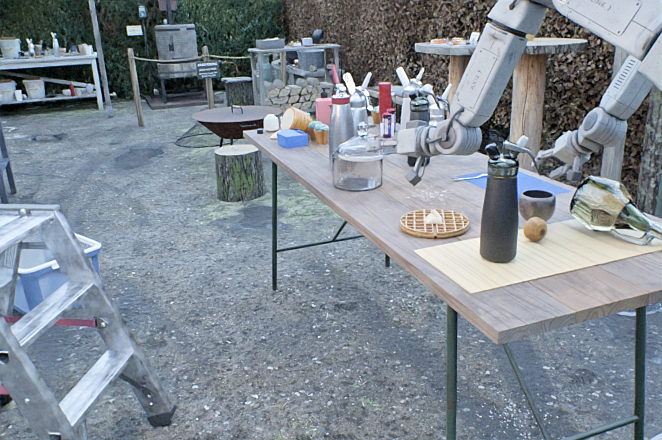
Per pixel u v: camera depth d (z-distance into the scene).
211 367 2.313
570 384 2.123
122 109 8.485
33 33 8.582
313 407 2.060
